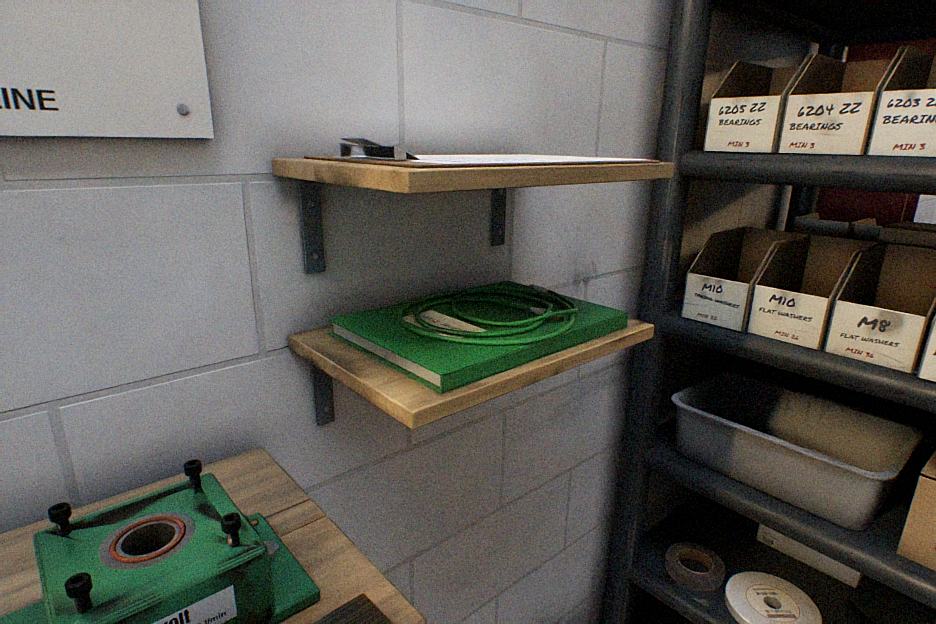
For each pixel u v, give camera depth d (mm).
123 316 540
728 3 980
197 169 552
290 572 443
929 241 973
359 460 775
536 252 912
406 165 449
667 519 1416
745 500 1020
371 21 632
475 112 760
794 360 904
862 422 1080
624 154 1004
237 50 549
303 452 712
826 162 820
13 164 460
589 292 1037
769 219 1497
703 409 1222
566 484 1148
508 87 788
